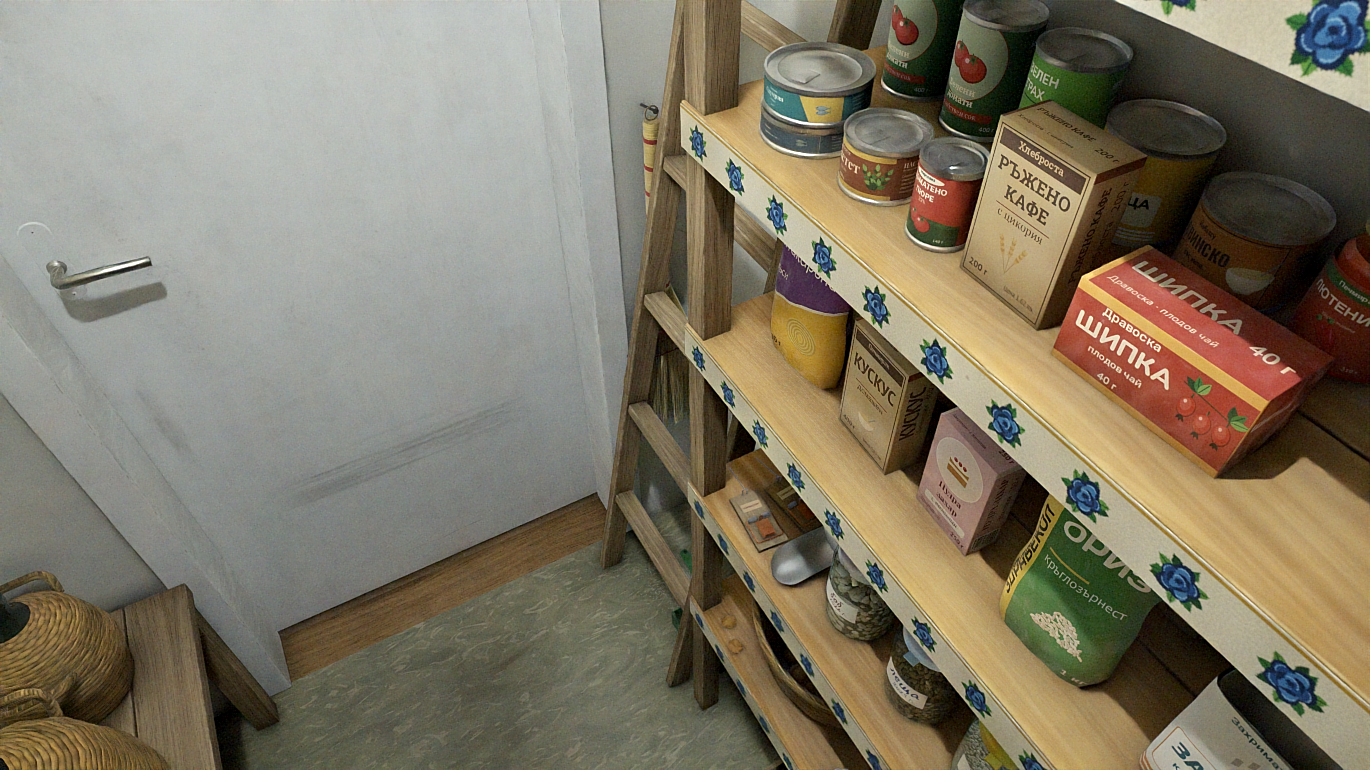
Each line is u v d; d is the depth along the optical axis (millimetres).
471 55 1331
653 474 2059
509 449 1947
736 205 1277
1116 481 519
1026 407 564
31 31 1042
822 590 1166
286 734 1790
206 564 1573
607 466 1994
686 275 1684
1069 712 722
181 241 1289
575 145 1358
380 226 1437
